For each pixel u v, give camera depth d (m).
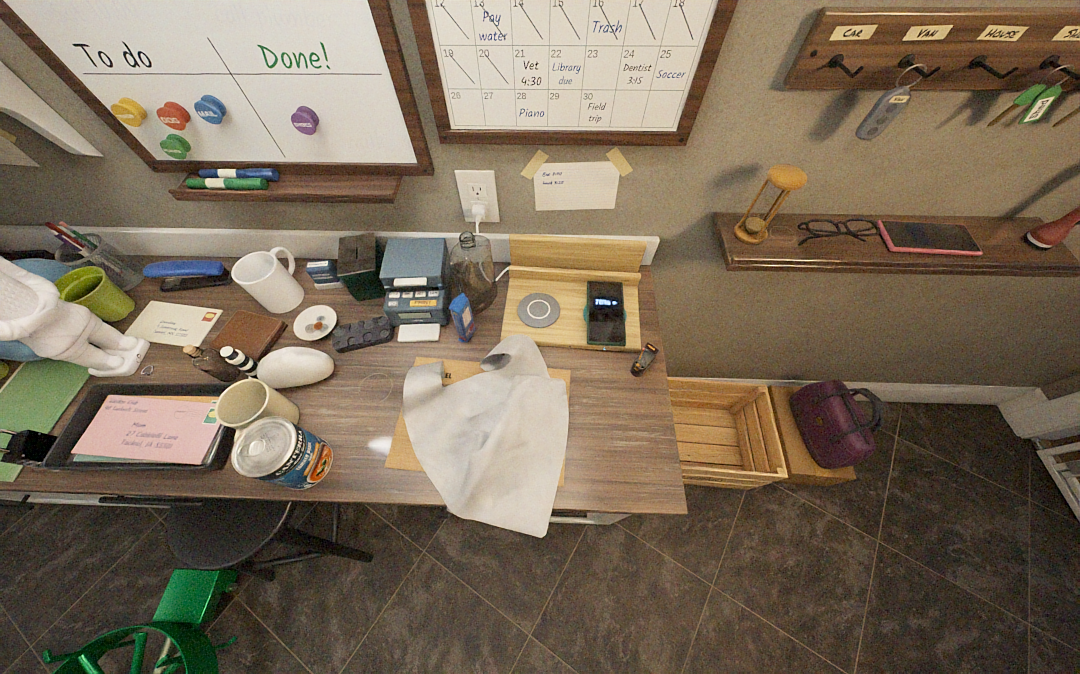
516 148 0.625
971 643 1.104
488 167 0.658
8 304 0.552
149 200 0.749
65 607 1.172
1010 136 0.580
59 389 0.703
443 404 0.677
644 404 0.680
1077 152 0.598
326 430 0.662
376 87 0.540
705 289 0.931
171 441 0.634
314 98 0.556
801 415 1.249
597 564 1.213
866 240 0.681
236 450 0.537
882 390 1.388
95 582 1.204
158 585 1.198
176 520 0.879
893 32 0.458
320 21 0.474
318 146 0.623
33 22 0.486
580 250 0.753
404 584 1.192
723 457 1.366
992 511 1.277
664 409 0.675
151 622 1.061
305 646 1.118
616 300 0.752
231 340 0.735
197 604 1.078
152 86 0.549
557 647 1.110
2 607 1.174
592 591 1.177
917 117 0.560
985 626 1.124
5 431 0.590
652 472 0.621
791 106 0.553
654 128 0.577
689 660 1.092
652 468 0.625
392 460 0.631
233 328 0.748
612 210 0.730
